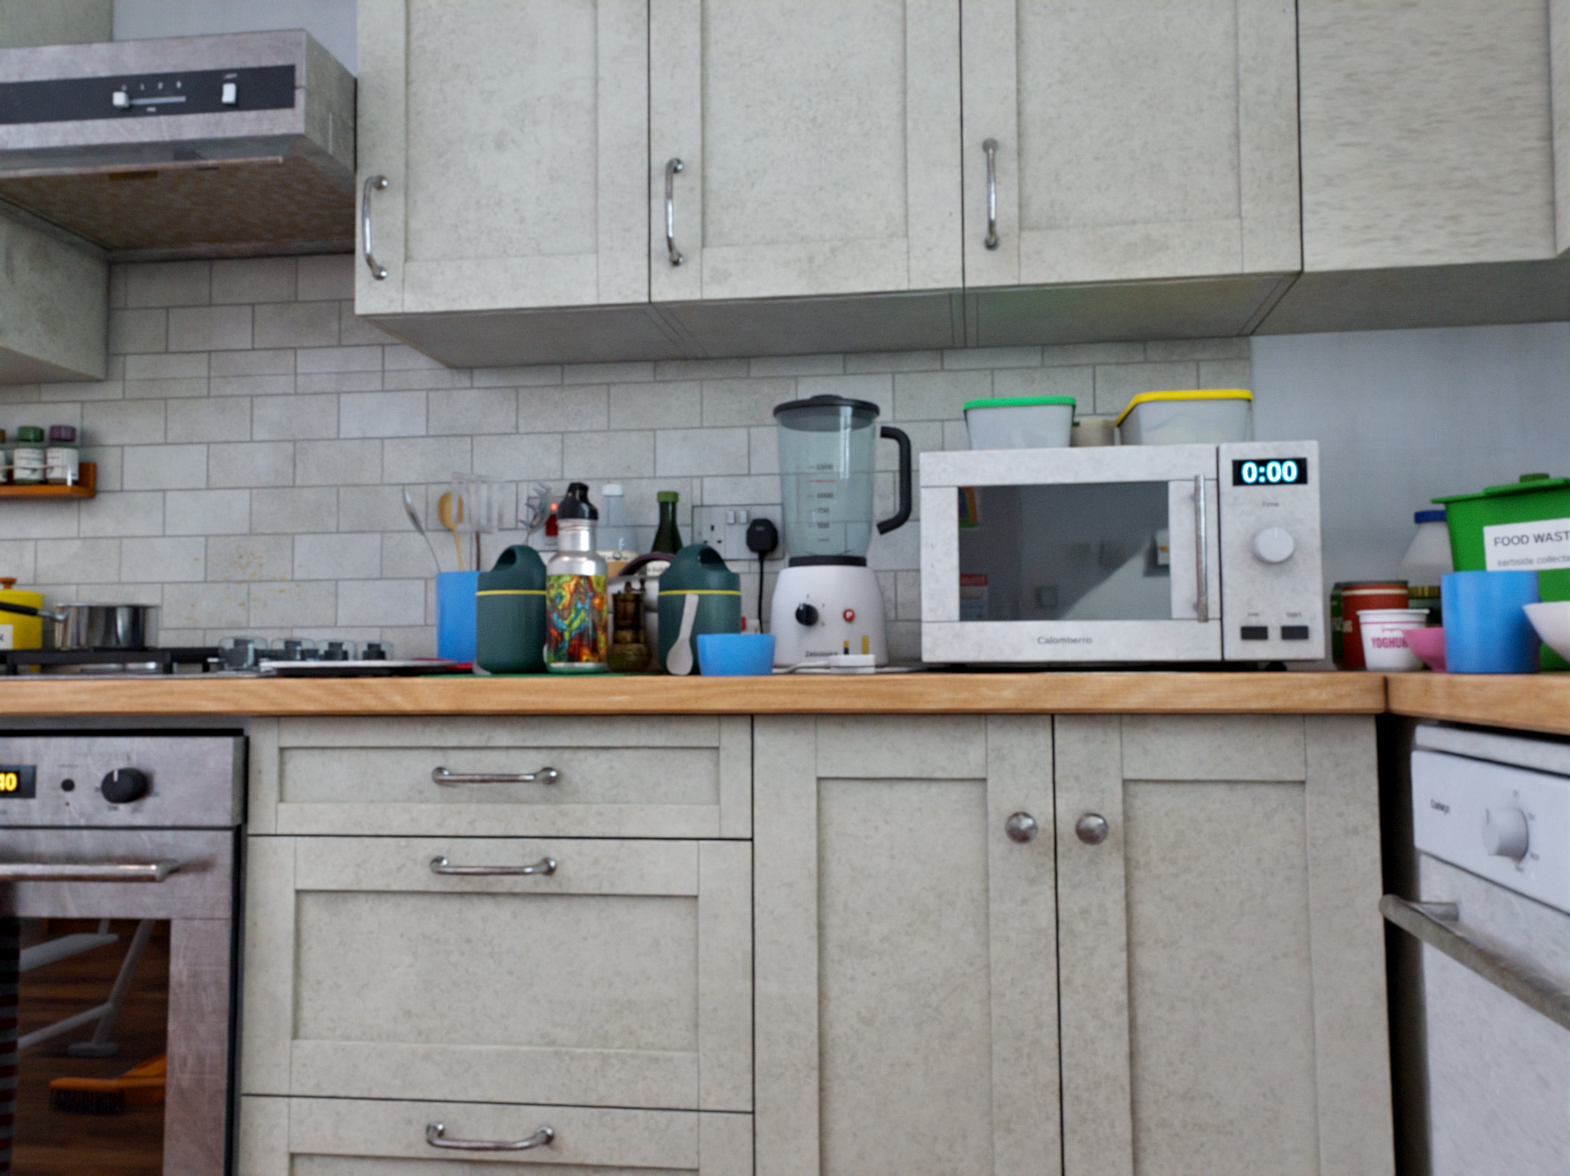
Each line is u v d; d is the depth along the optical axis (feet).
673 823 4.828
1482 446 6.314
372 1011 4.973
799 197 5.768
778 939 4.748
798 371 6.786
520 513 6.951
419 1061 4.909
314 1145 4.946
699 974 4.781
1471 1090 3.867
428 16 6.065
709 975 4.775
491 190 5.972
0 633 6.922
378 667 5.060
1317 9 5.485
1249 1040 4.528
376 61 6.059
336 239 6.987
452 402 7.041
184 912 4.979
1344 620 5.280
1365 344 6.417
